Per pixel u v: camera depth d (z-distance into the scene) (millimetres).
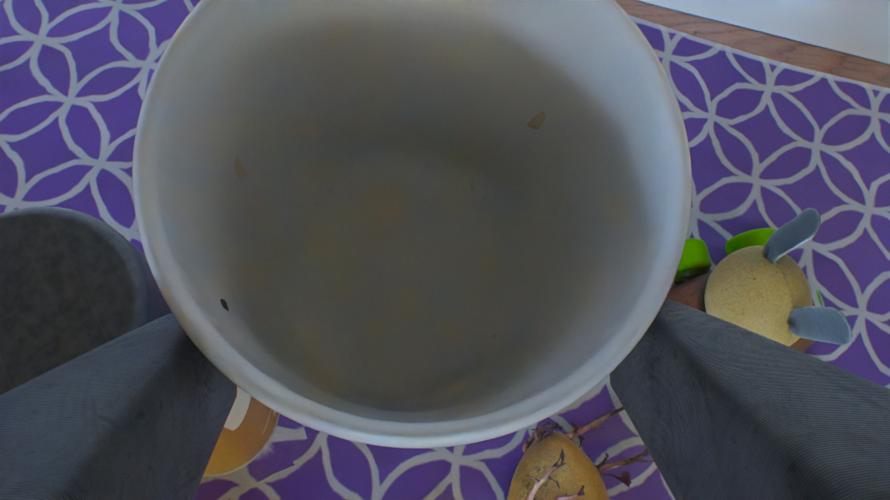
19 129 416
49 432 72
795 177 436
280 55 127
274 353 134
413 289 185
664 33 466
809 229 305
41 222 188
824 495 63
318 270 184
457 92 158
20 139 414
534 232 178
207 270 117
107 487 69
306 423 93
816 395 79
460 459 369
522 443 374
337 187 186
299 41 128
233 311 122
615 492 368
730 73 459
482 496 364
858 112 455
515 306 182
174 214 105
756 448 74
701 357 91
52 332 179
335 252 186
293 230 181
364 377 176
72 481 65
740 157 439
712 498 84
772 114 450
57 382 84
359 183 189
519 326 176
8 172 407
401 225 189
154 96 99
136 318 182
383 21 133
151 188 97
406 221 189
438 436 93
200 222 119
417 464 367
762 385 82
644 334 107
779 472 69
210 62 110
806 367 87
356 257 186
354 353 180
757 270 323
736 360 89
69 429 72
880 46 457
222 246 133
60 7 446
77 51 436
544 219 171
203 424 101
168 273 94
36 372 175
